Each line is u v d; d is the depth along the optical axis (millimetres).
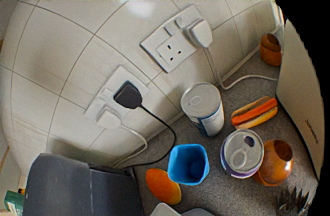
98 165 284
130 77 188
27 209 79
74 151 349
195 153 185
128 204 231
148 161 328
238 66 179
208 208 152
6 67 82
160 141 324
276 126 87
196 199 181
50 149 315
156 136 343
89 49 139
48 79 153
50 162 163
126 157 415
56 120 234
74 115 238
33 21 53
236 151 88
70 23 91
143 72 195
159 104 265
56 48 116
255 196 88
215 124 161
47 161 161
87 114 233
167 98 255
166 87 230
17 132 215
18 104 158
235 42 129
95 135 308
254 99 140
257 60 125
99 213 168
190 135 256
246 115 132
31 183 113
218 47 151
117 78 185
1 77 86
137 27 125
